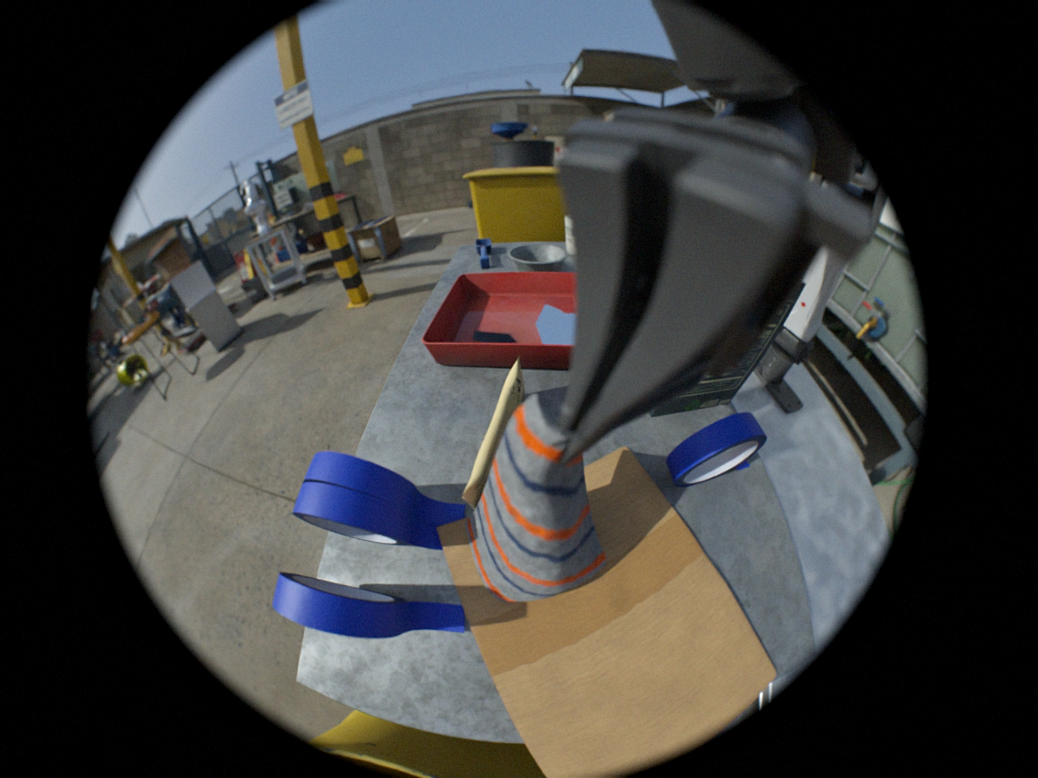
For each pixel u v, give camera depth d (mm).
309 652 115
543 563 131
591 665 118
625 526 198
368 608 107
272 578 551
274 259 4184
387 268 2385
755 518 178
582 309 81
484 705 102
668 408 274
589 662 120
